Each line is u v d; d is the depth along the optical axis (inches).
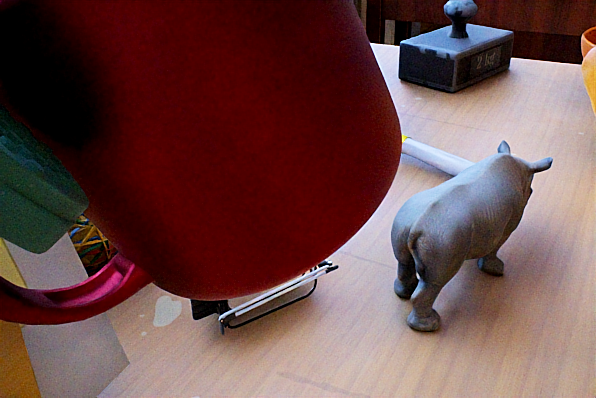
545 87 22.10
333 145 4.63
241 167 4.30
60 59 3.68
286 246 4.78
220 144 4.17
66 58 3.67
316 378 10.00
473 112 20.19
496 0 54.74
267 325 11.20
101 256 12.14
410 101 21.32
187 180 4.28
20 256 8.43
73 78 3.77
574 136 18.18
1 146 3.10
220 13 3.78
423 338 10.75
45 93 3.88
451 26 24.48
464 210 10.60
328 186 4.71
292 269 4.94
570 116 19.57
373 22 61.04
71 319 5.00
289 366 10.26
